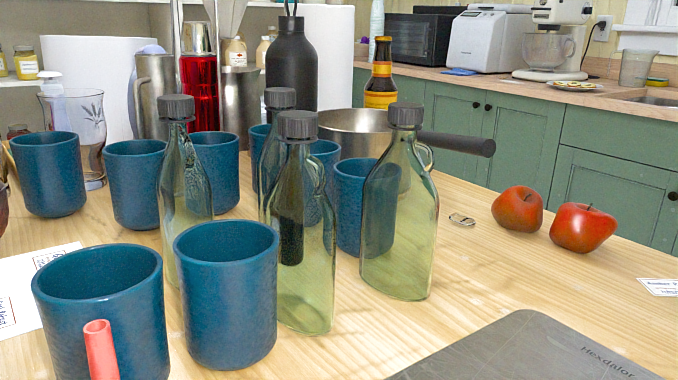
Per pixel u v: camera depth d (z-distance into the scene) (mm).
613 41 2195
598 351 393
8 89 2159
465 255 582
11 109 2188
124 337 307
